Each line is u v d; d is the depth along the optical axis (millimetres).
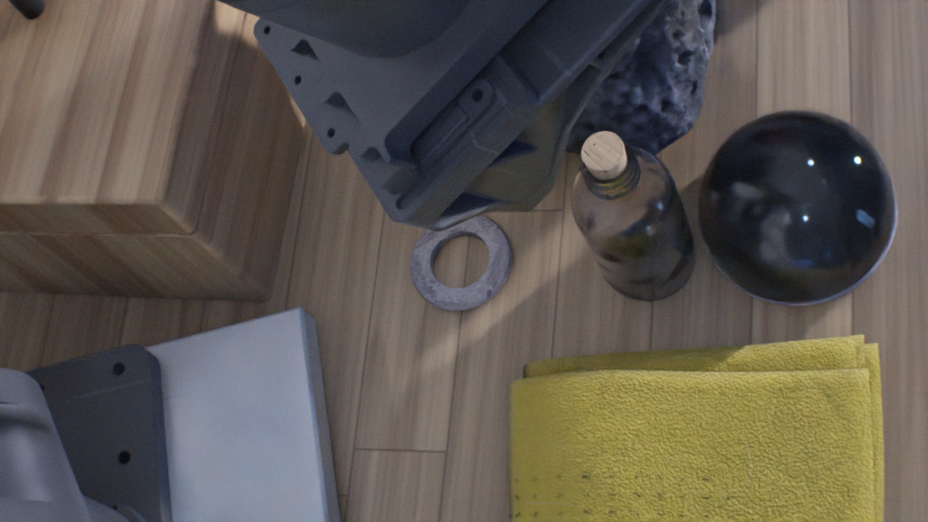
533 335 590
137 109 557
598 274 593
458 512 569
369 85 361
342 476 588
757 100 604
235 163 594
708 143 602
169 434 598
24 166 562
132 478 583
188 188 555
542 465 547
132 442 590
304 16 326
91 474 589
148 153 547
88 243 589
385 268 621
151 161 545
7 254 617
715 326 570
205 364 606
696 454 529
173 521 581
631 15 350
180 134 548
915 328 547
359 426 595
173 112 551
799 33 611
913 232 562
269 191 625
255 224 613
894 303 553
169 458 593
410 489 578
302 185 649
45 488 457
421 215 372
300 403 587
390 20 337
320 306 622
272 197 628
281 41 388
